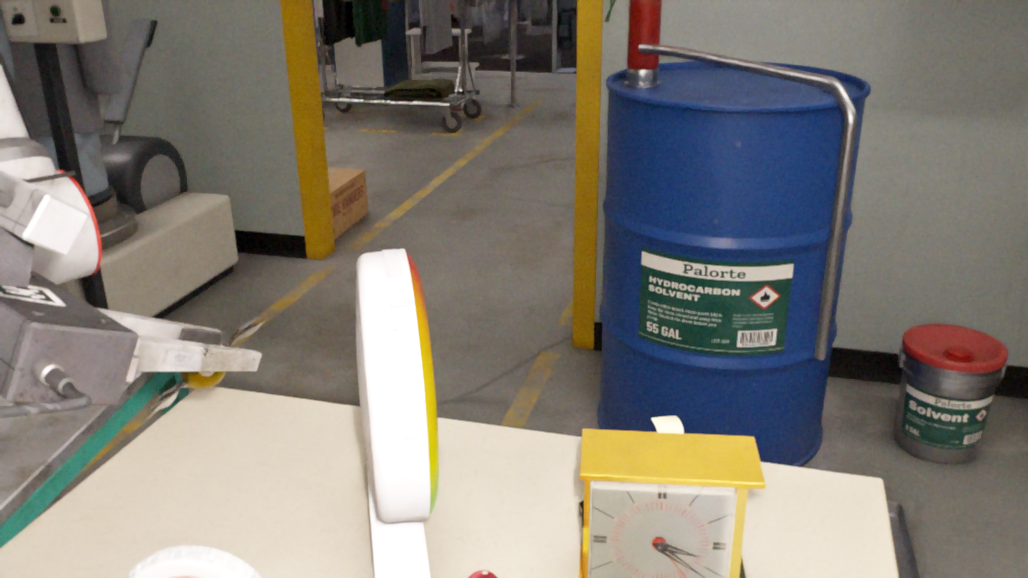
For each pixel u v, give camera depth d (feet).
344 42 20.209
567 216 13.095
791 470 2.259
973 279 7.899
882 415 7.920
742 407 6.788
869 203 7.898
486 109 20.066
